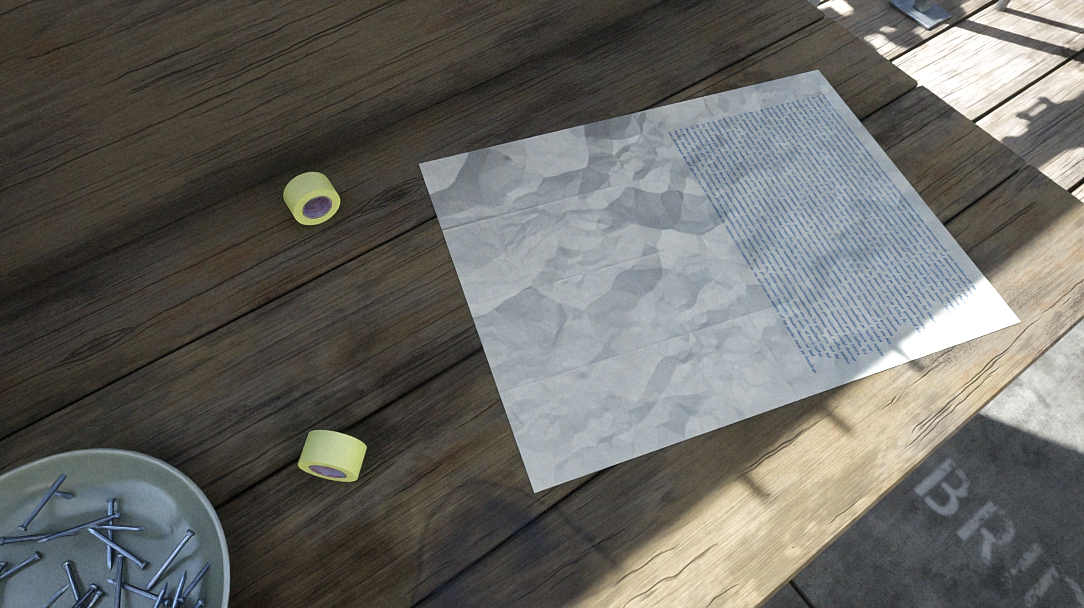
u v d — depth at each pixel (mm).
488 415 578
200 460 548
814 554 532
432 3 660
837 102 792
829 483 561
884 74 821
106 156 575
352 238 665
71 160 559
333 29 616
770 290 654
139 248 649
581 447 567
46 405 566
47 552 498
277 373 589
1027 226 709
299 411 572
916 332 637
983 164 752
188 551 501
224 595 458
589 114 765
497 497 543
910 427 589
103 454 506
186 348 597
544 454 562
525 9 739
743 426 583
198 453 551
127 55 525
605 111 769
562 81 790
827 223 699
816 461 570
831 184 727
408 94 727
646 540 531
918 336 635
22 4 460
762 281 659
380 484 544
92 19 492
